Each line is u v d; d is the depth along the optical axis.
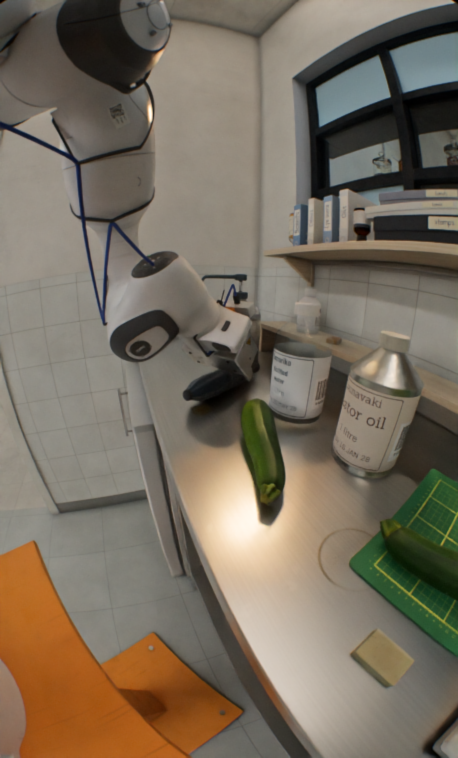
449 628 0.095
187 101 0.587
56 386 0.889
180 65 0.462
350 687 0.082
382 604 0.145
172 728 0.276
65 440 0.986
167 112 0.592
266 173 0.822
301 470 0.326
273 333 0.857
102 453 1.086
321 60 0.318
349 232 0.461
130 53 0.051
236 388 0.573
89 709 0.070
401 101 0.262
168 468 0.354
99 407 1.002
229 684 0.463
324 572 0.187
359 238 0.423
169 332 0.360
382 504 0.257
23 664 0.085
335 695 0.079
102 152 0.149
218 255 0.956
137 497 1.263
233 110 0.666
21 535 0.897
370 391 0.270
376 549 0.199
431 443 0.365
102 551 0.944
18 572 0.182
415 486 0.277
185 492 0.287
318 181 0.682
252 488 0.296
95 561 0.887
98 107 0.106
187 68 0.482
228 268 0.993
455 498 0.238
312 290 0.646
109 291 0.393
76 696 0.078
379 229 0.357
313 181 0.695
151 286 0.309
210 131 0.695
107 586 0.786
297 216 0.591
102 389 0.980
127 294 0.327
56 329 0.811
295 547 0.217
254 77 0.582
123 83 0.083
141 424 0.536
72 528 1.028
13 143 0.401
